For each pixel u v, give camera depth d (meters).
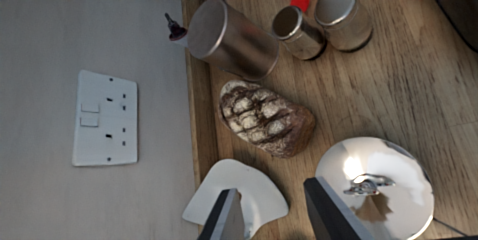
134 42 0.421
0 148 0.250
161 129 0.414
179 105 0.462
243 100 0.315
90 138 0.311
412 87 0.271
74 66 0.330
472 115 0.234
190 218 0.393
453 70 0.248
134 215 0.338
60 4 0.339
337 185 0.251
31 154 0.268
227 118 0.351
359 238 0.052
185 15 0.530
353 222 0.059
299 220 0.346
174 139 0.430
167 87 0.451
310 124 0.299
